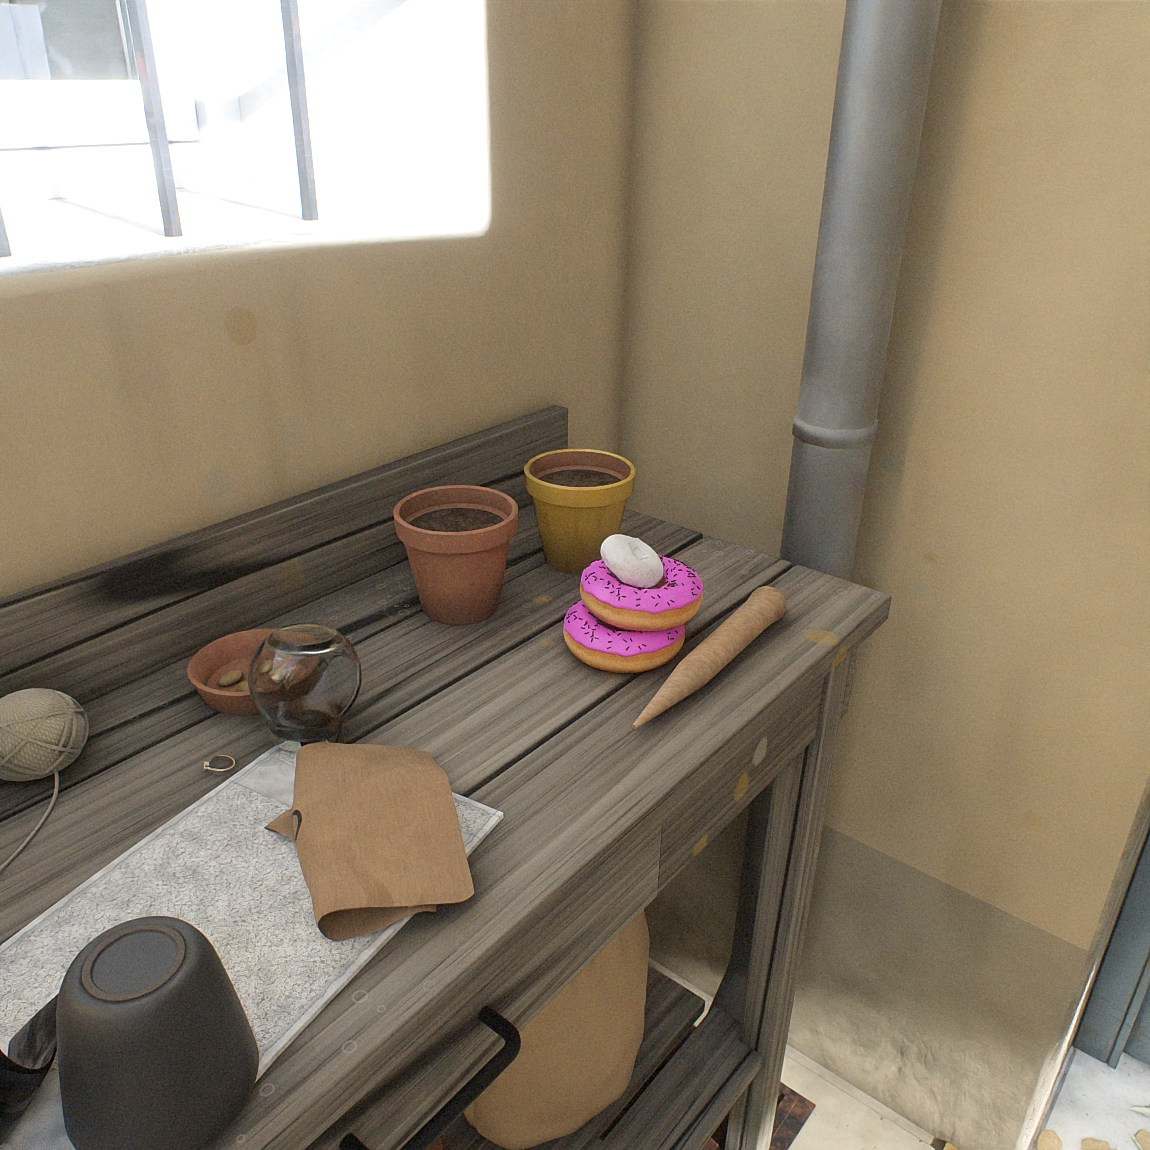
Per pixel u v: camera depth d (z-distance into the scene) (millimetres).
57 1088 484
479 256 991
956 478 1019
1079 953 1120
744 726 770
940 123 913
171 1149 447
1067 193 868
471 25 905
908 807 1198
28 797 679
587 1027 1030
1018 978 1183
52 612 735
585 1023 1029
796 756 1014
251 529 851
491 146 960
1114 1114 1390
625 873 733
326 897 560
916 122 854
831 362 945
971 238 930
